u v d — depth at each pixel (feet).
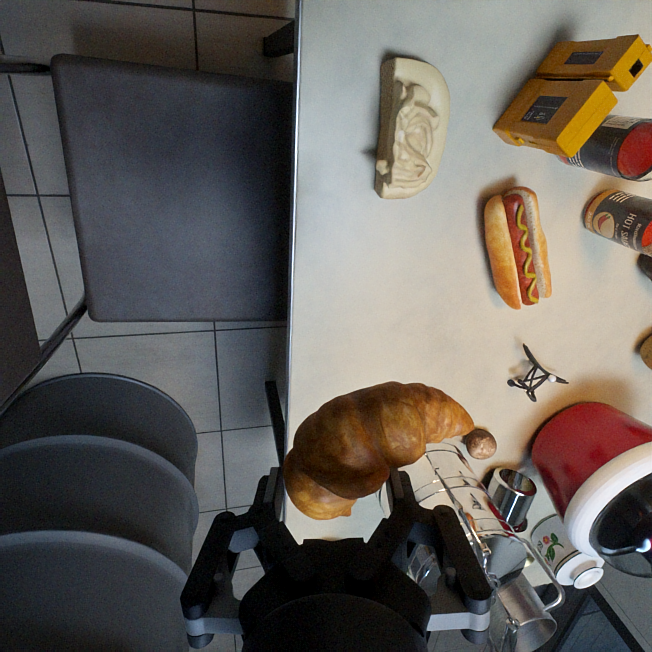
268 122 2.237
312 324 1.776
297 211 1.543
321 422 0.828
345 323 1.808
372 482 0.823
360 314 1.803
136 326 4.231
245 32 3.311
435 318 1.897
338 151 1.477
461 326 1.950
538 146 1.418
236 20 3.264
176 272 2.500
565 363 2.209
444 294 1.848
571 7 1.424
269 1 3.254
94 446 3.586
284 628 0.505
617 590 6.878
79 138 2.090
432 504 1.743
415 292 1.811
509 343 2.061
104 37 3.142
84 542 2.889
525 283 1.729
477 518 1.658
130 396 4.276
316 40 1.311
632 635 6.771
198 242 2.447
